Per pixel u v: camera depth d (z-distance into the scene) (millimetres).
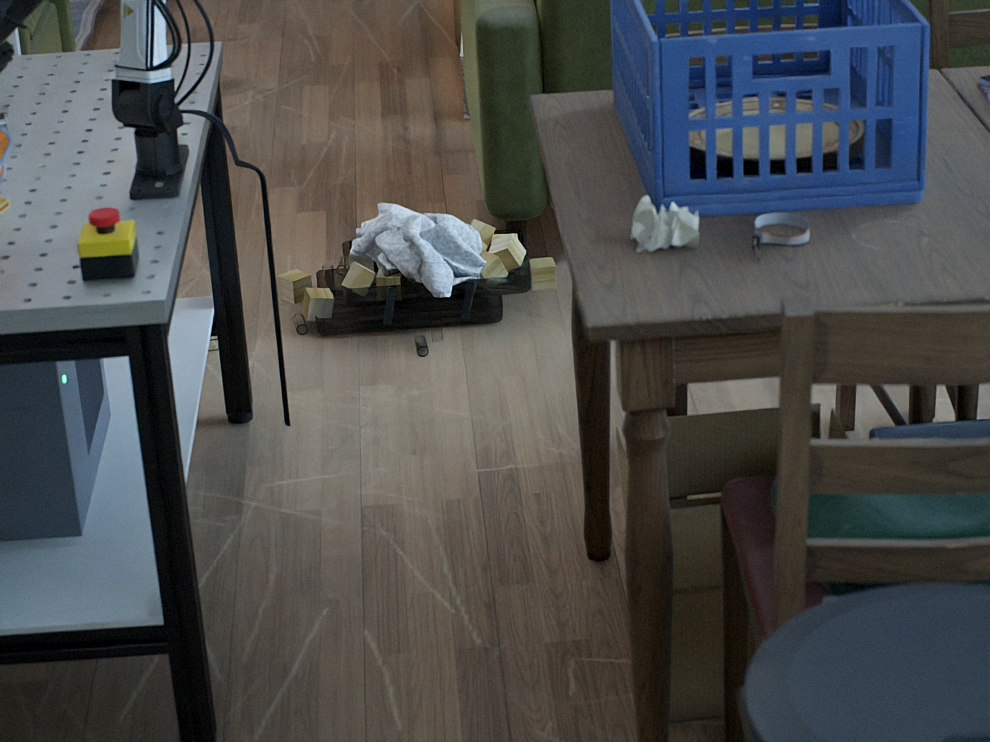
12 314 2749
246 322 4433
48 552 3134
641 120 2864
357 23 6346
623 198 2859
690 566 2978
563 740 3064
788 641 2007
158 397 2821
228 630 3369
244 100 5745
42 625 2954
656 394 2592
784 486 2249
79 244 2797
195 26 6405
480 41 4406
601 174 2944
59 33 5646
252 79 5908
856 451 2236
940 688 1918
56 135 3357
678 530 2950
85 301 2758
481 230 4484
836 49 2704
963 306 2148
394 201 5014
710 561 2978
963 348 2155
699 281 2600
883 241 2686
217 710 3171
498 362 4203
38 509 3149
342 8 6499
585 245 2719
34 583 3055
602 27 4393
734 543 2642
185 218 3035
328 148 5368
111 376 3666
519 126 4468
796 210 2790
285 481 3804
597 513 3468
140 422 2834
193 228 4923
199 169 3272
